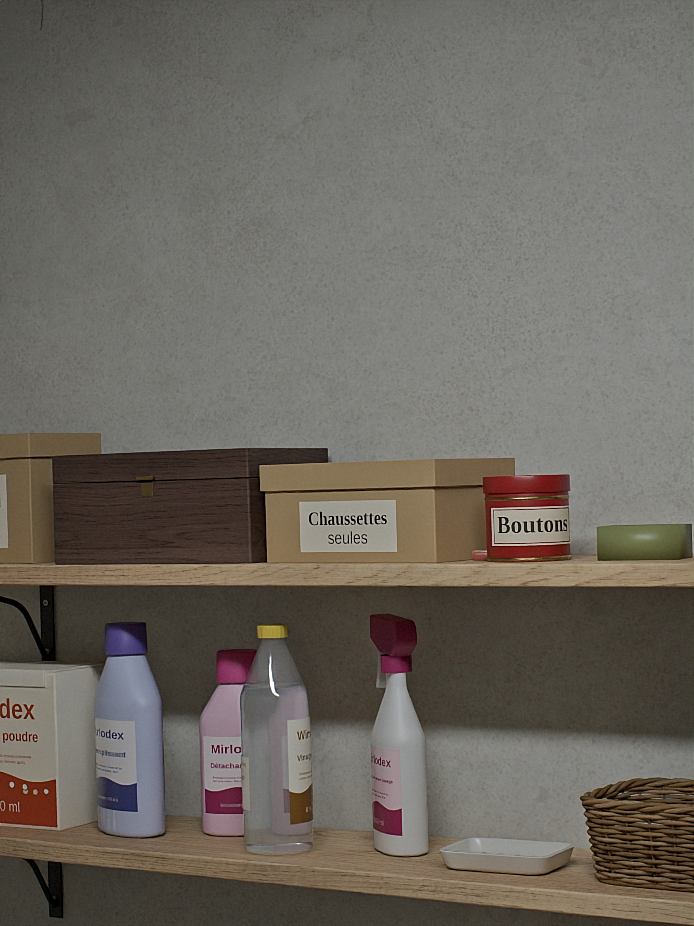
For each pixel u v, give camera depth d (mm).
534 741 2322
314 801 2489
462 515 2201
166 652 2612
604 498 2272
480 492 2230
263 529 2323
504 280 2338
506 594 2340
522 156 2324
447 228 2379
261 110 2523
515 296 2331
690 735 2217
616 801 2055
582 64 2282
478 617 2361
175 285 2599
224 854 2313
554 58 2301
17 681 2535
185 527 2343
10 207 2752
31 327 2733
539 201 2313
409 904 2415
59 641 2711
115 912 2662
